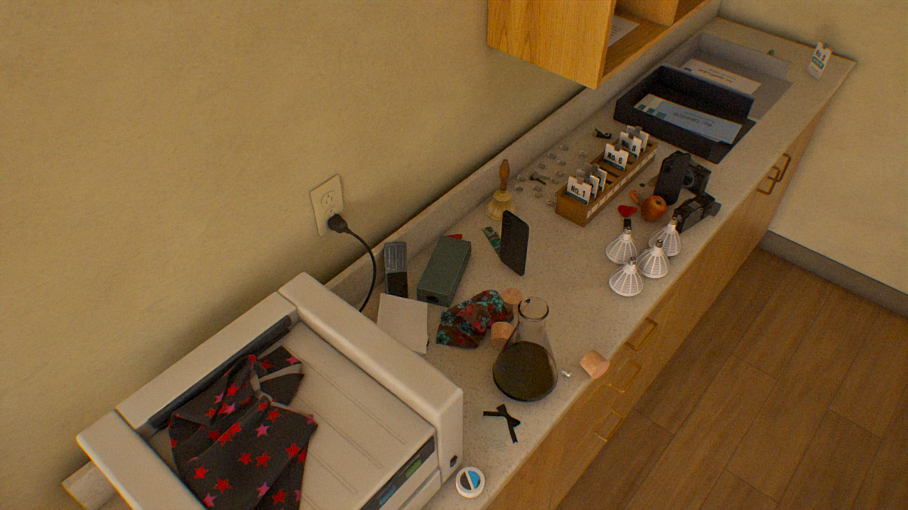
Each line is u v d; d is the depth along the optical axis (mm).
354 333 1059
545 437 1235
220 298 1154
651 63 2092
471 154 1583
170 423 965
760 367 2387
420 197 1499
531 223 1603
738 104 1901
